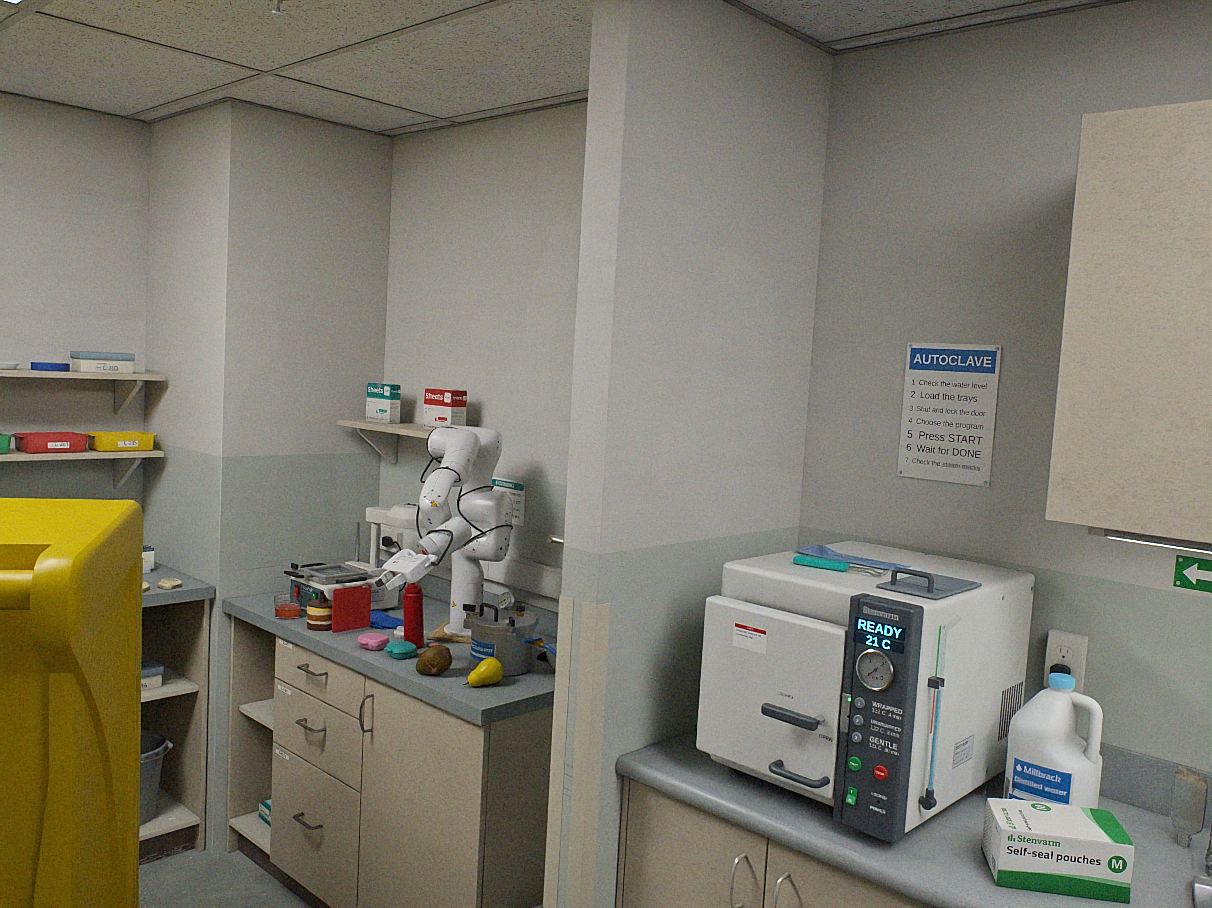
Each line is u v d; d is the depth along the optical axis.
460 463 2.754
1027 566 2.079
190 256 3.338
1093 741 1.805
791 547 2.436
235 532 3.276
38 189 3.298
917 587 1.771
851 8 2.063
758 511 2.320
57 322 3.380
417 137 3.466
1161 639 1.909
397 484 3.587
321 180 3.375
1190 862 1.707
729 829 1.874
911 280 2.240
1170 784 1.884
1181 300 1.575
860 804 1.704
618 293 1.911
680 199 2.014
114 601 2.138
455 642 2.919
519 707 2.463
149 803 3.268
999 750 1.968
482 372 3.255
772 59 2.191
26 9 2.345
